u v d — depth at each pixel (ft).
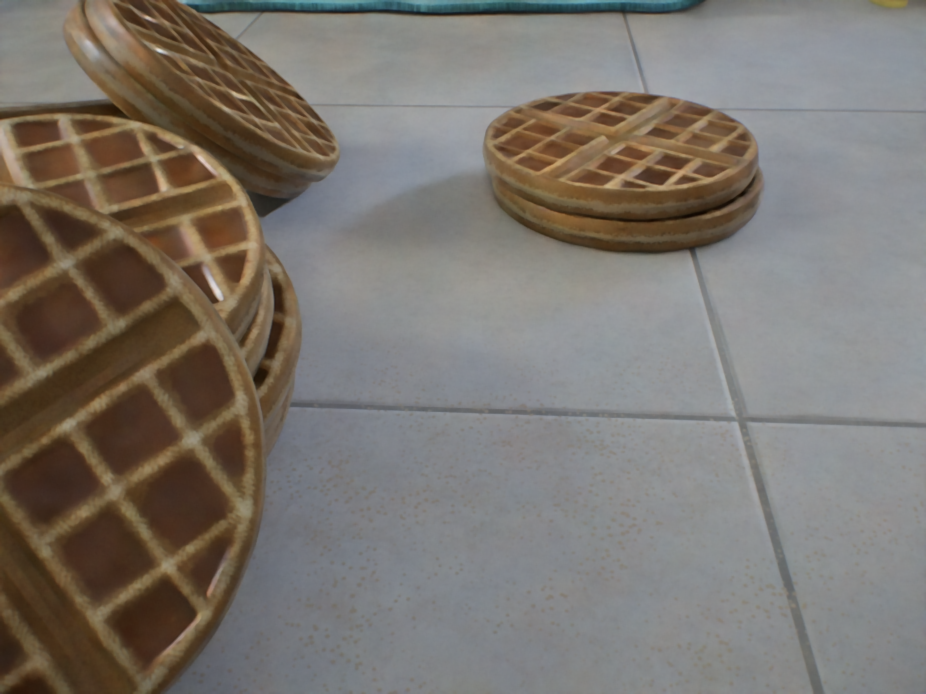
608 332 1.516
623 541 1.127
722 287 1.632
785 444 1.274
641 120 2.007
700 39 2.923
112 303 0.892
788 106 2.398
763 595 1.053
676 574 1.082
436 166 2.103
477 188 1.999
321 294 1.634
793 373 1.412
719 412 1.335
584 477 1.225
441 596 1.060
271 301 1.218
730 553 1.108
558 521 1.158
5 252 0.879
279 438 1.302
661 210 1.698
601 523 1.153
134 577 0.846
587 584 1.072
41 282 0.876
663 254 1.737
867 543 1.117
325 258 1.745
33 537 0.827
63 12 3.352
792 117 2.331
